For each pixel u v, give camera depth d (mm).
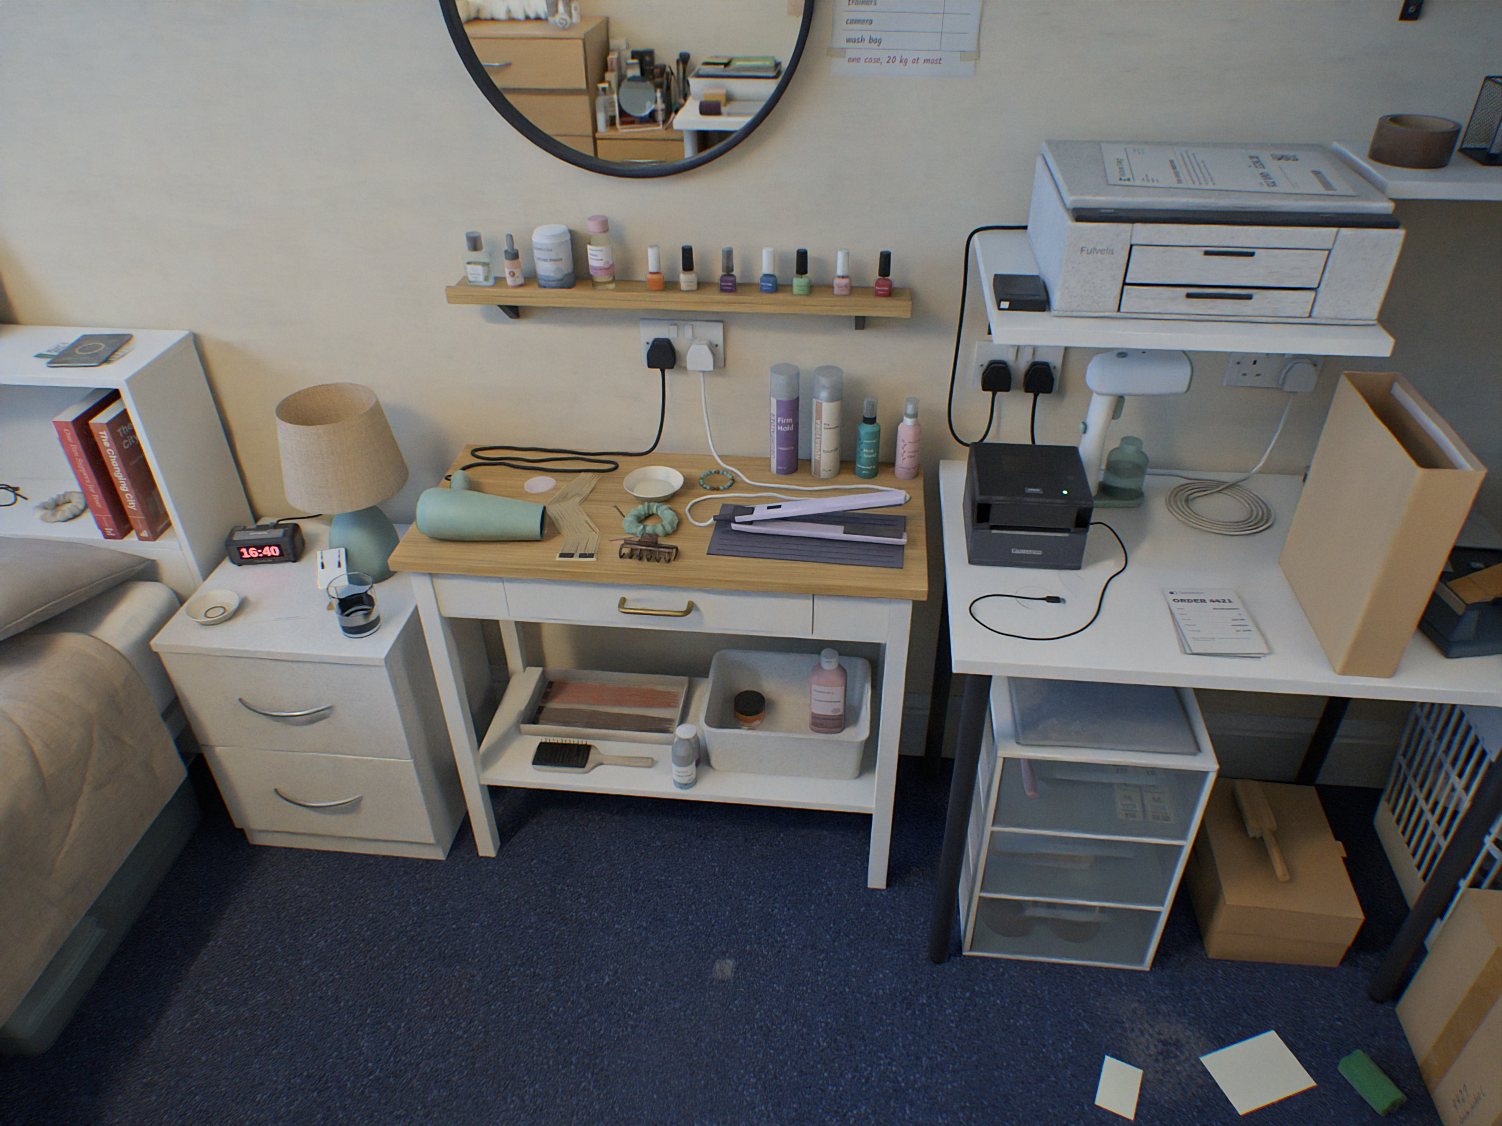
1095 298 1345
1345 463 1403
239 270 1847
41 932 1557
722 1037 1791
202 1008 1846
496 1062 1760
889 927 1964
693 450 1957
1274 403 1780
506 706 2149
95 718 1658
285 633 1824
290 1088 1728
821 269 1732
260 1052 1779
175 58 1650
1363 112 1513
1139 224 1288
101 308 1920
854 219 1679
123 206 1802
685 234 1723
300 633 1823
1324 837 1928
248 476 2103
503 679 2328
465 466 1895
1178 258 1305
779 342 1814
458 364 1907
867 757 2020
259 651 1791
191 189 1771
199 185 1765
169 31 1628
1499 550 1584
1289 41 1472
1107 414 1662
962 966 1895
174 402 1872
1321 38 1465
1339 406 1434
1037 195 1540
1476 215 1575
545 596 1709
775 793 1949
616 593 1690
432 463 2037
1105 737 1630
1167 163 1434
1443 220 1584
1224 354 1741
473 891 2041
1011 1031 1793
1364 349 1307
